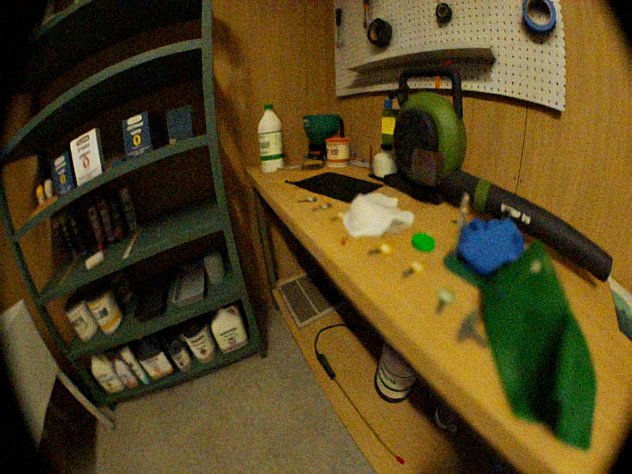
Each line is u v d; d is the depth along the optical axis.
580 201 0.259
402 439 0.597
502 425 0.103
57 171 0.259
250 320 0.984
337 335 1.063
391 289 0.271
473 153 0.574
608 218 0.171
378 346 0.988
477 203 0.421
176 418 0.709
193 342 0.855
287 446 0.719
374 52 0.789
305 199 0.576
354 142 1.147
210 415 0.783
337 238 0.391
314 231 0.416
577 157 0.243
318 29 1.039
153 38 0.546
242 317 1.235
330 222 0.448
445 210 0.497
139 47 0.516
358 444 0.606
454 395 0.157
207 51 0.496
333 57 1.085
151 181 0.820
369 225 0.383
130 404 0.650
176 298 0.791
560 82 0.217
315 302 1.261
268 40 0.918
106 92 0.369
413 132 0.482
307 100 1.199
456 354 0.176
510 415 0.104
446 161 0.461
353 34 0.855
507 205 0.351
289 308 1.206
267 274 1.361
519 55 0.300
